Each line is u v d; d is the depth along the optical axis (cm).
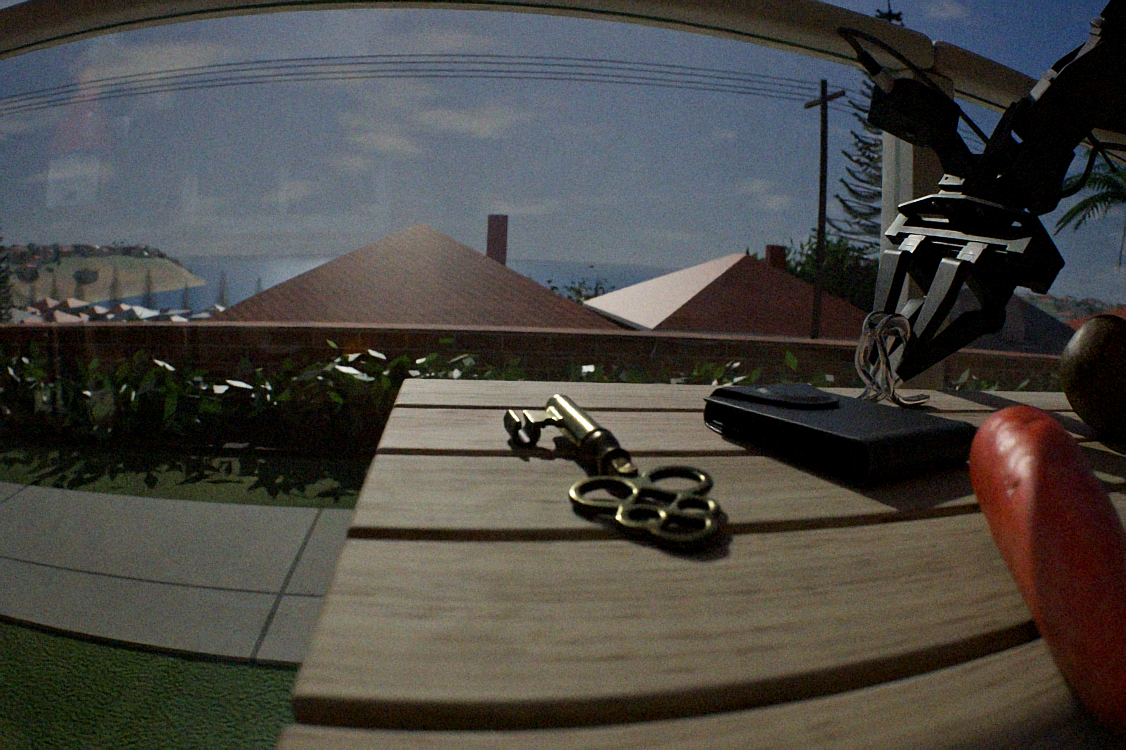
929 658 12.7
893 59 46.9
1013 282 34.0
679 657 13.0
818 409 30.4
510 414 28.8
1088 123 32.7
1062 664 9.9
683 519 19.8
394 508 20.5
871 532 19.7
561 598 15.5
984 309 36.2
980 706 10.3
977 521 20.3
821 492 23.7
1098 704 7.9
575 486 22.1
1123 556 9.9
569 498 21.6
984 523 20.1
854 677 12.4
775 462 27.4
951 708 10.4
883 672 12.5
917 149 48.5
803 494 23.4
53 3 35.2
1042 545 12.4
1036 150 33.7
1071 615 9.9
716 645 13.5
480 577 16.3
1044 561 11.9
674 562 17.7
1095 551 10.5
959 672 11.6
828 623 14.2
